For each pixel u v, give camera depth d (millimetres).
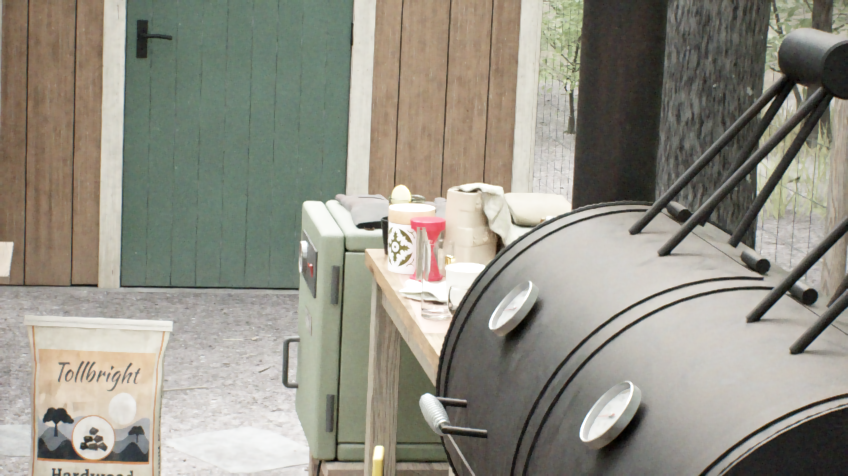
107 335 5620
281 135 8848
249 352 7873
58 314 8334
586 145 3634
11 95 8650
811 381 2459
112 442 5619
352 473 5202
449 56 8894
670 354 2725
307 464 6506
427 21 8854
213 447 6623
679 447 2474
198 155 8811
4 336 7938
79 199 8767
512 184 9016
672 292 2952
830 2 13845
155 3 8672
